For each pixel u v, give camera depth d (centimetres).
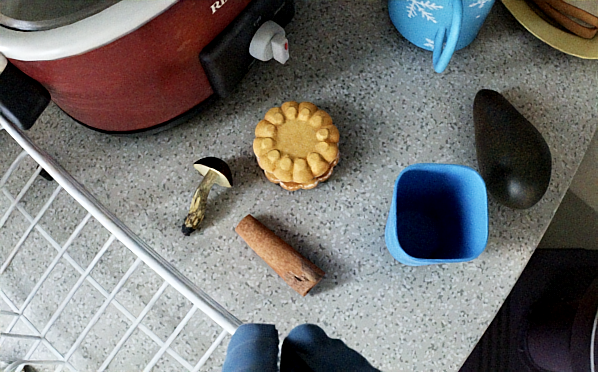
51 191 43.6
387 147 43.2
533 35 45.5
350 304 40.0
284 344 20.7
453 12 34.9
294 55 45.8
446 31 41.4
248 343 19.9
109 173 43.7
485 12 39.6
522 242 40.5
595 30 42.3
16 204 41.2
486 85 44.3
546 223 40.8
